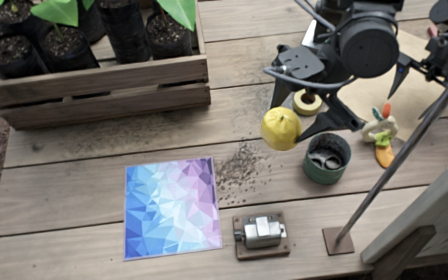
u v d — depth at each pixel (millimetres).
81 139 901
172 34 782
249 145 881
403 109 915
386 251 676
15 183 851
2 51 772
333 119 549
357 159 857
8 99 802
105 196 830
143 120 922
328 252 755
